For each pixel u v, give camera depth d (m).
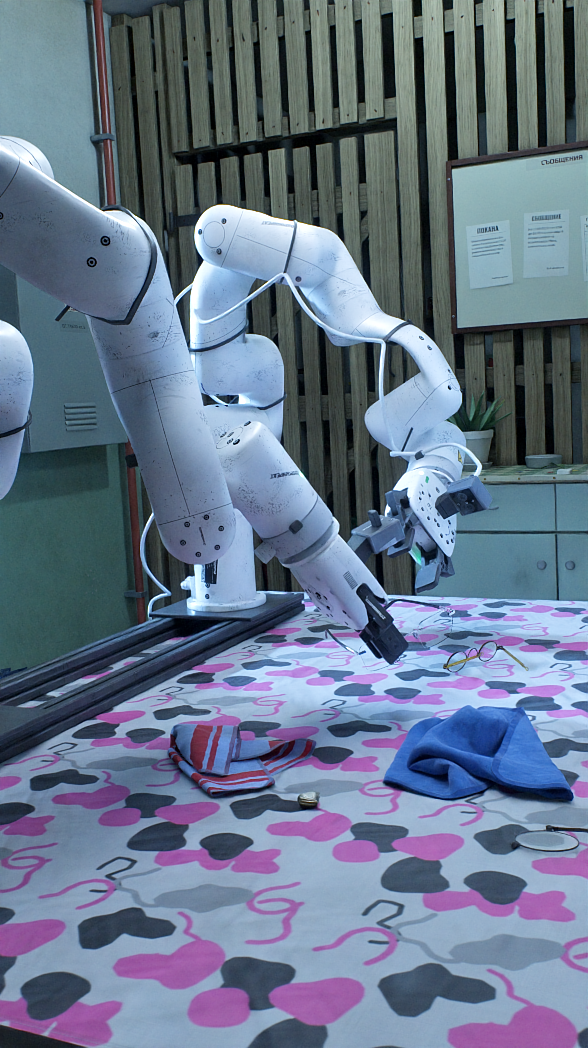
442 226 3.555
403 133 3.568
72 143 3.785
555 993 0.602
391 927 0.686
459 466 1.429
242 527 1.589
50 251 0.854
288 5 3.679
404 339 1.405
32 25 3.577
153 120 3.959
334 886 0.748
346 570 1.065
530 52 3.362
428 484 1.355
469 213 3.497
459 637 1.484
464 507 1.331
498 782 0.914
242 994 0.618
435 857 0.786
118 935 0.694
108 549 3.996
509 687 1.223
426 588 1.285
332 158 3.686
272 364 1.608
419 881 0.749
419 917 0.697
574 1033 0.564
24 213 0.842
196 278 1.552
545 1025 0.572
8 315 3.333
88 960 0.665
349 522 3.842
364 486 3.794
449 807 0.879
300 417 3.885
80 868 0.799
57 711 1.130
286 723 1.131
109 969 0.653
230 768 0.993
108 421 3.765
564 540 3.093
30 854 0.829
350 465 3.827
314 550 1.064
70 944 0.686
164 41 3.920
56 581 3.704
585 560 3.075
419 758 0.968
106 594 3.985
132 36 4.030
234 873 0.777
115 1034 0.585
